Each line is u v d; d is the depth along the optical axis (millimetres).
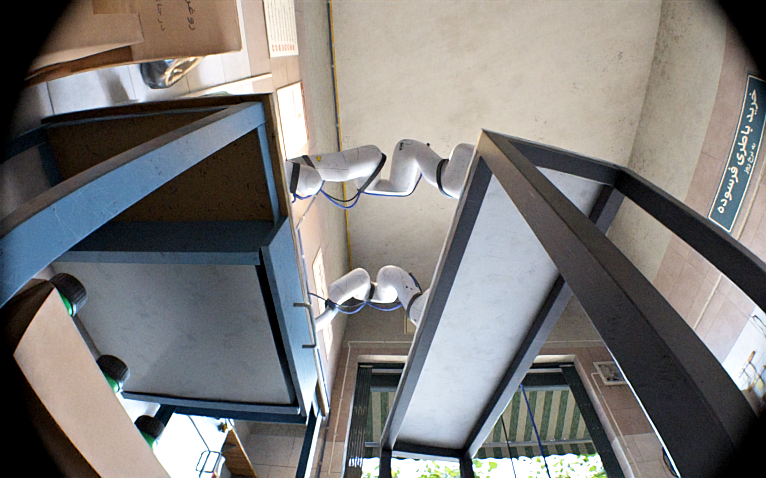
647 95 3640
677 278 3261
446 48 3558
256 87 1731
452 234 689
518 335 847
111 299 664
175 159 354
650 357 178
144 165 306
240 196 676
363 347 4208
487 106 3835
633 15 3289
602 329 223
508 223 699
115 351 743
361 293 1408
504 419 5016
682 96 3094
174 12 406
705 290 2881
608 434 3232
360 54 3608
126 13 301
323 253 3261
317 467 2938
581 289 255
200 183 664
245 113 520
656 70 3446
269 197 638
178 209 693
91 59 344
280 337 740
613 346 209
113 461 276
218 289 640
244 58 1577
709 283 2835
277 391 781
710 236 401
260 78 1758
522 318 820
